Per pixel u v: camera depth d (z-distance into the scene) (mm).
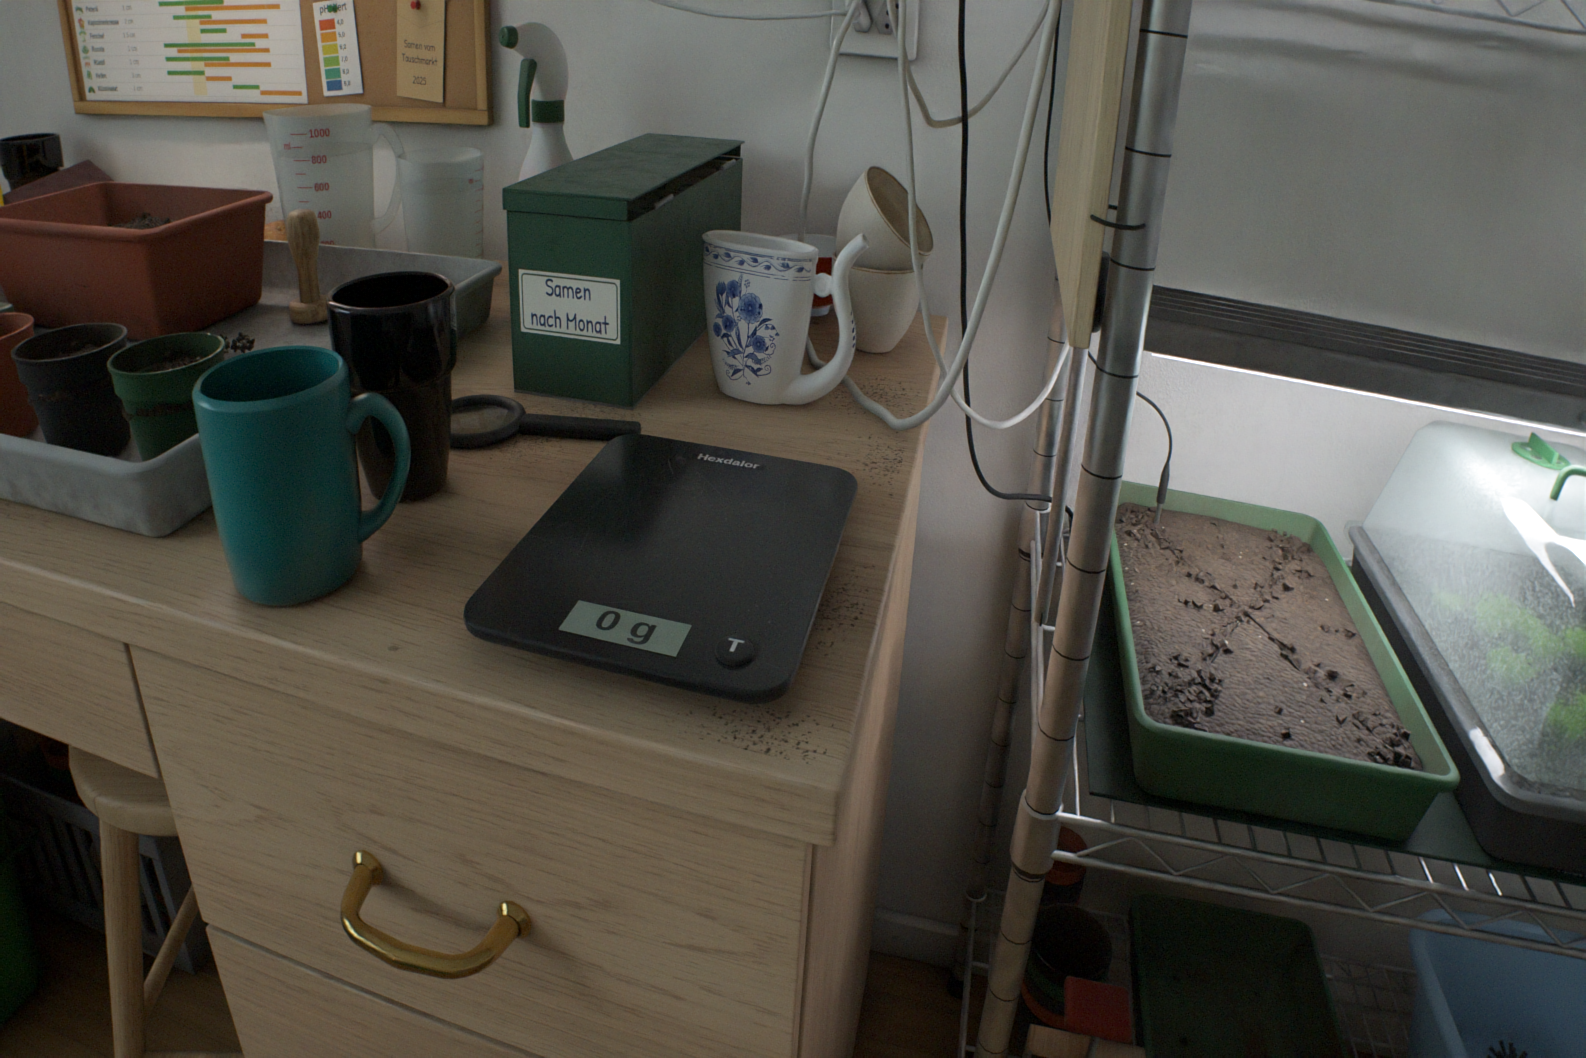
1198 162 869
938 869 1232
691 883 443
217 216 795
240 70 1074
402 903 507
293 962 563
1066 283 558
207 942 1180
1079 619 559
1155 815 1125
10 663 537
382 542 532
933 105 915
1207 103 848
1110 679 735
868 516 592
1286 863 582
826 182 967
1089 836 1158
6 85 1182
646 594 468
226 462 435
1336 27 796
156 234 732
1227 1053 964
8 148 1083
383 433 545
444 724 435
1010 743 1089
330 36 1029
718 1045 480
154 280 752
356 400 476
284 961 563
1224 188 870
